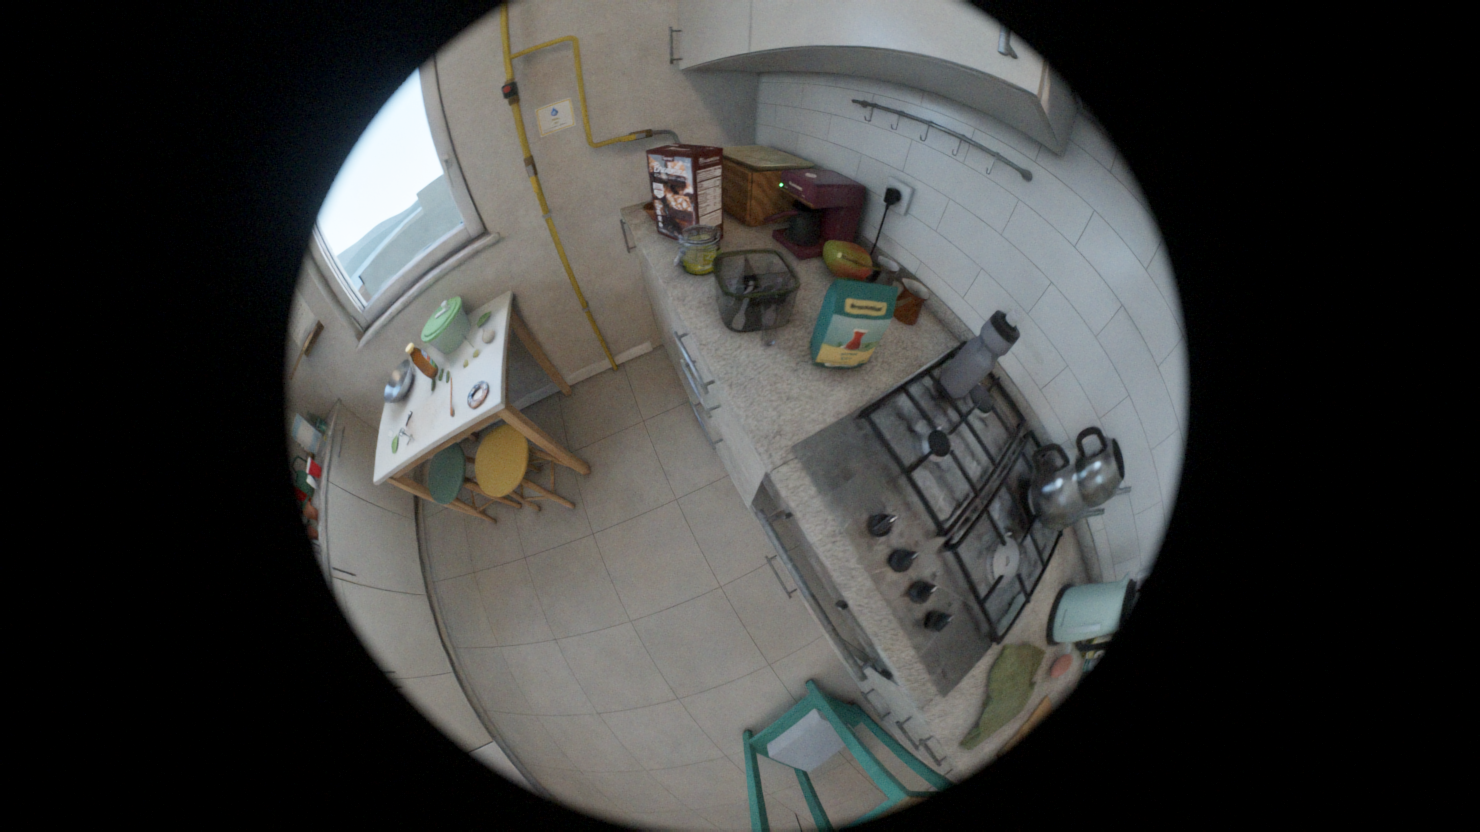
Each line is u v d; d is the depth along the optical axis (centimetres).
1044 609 21.3
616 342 150.8
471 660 55.1
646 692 71.2
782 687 75.4
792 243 71.3
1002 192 30.2
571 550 106.0
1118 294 14.1
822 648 85.8
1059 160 13.5
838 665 80.1
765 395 49.0
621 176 82.4
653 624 91.5
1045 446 30.2
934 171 42.0
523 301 100.1
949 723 13.3
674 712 66.0
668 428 142.0
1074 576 22.2
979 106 19.4
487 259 75.6
